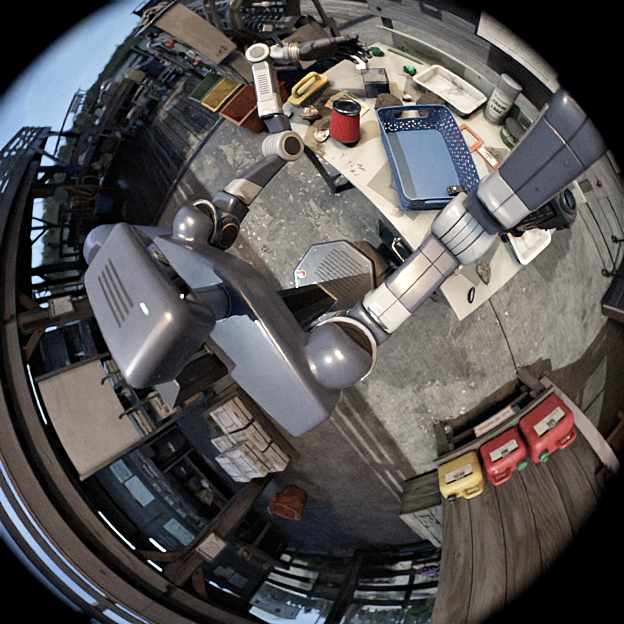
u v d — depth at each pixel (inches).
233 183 17.14
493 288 14.51
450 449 36.12
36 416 27.87
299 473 79.50
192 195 71.33
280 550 111.93
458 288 16.50
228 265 13.26
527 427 20.15
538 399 21.40
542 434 14.98
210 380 15.32
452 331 43.89
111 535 23.07
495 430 28.03
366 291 43.29
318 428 68.73
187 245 14.62
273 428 76.57
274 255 61.65
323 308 37.51
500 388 38.12
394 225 18.18
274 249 61.20
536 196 2.65
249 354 12.98
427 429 51.07
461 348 43.30
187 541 78.81
